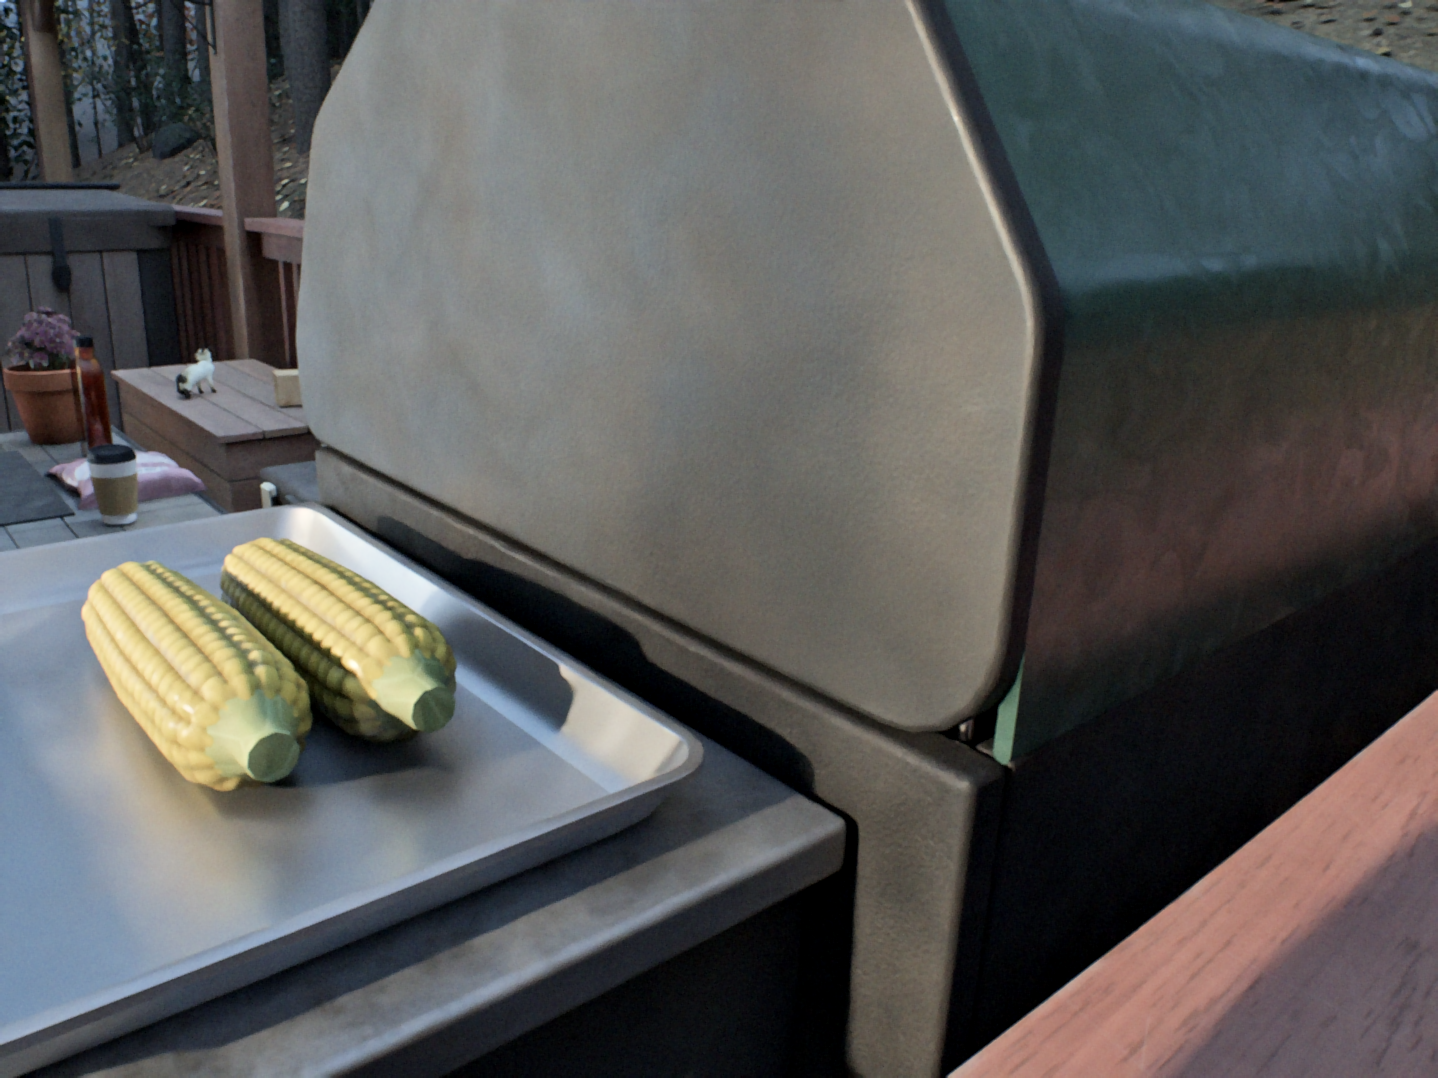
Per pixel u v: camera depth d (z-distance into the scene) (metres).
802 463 0.348
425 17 0.477
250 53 3.507
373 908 0.270
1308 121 0.425
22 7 5.612
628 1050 0.346
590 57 0.393
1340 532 0.457
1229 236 0.350
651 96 0.372
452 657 0.379
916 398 0.309
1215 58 0.390
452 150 0.479
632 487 0.421
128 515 1.563
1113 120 0.328
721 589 0.391
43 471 1.817
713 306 0.367
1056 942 0.386
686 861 0.329
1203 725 0.422
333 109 0.565
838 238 0.320
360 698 0.358
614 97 0.387
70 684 0.418
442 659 0.372
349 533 0.536
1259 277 0.356
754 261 0.348
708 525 0.390
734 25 0.336
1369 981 0.263
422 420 0.548
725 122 0.347
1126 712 0.374
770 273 0.344
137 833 0.327
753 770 0.381
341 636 0.368
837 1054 0.388
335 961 0.281
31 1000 0.259
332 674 0.360
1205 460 0.355
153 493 1.689
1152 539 0.344
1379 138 0.471
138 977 0.238
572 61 0.402
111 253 3.898
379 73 0.519
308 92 9.958
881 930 0.359
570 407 0.444
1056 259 0.285
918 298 0.302
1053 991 0.396
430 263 0.513
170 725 0.328
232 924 0.290
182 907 0.296
